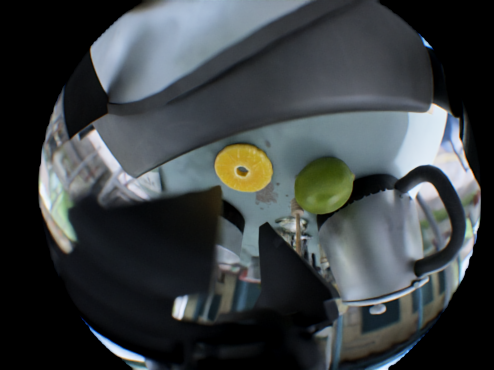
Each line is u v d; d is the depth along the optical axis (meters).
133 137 0.065
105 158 1.234
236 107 0.051
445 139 0.203
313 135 0.126
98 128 0.056
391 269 0.074
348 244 0.123
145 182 0.198
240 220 0.230
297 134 0.129
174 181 0.210
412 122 0.079
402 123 0.086
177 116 0.055
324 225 0.170
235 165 0.157
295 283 0.066
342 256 0.127
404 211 0.092
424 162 0.104
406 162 0.116
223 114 0.054
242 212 0.249
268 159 0.149
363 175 0.150
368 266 0.094
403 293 0.052
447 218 1.183
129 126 0.058
